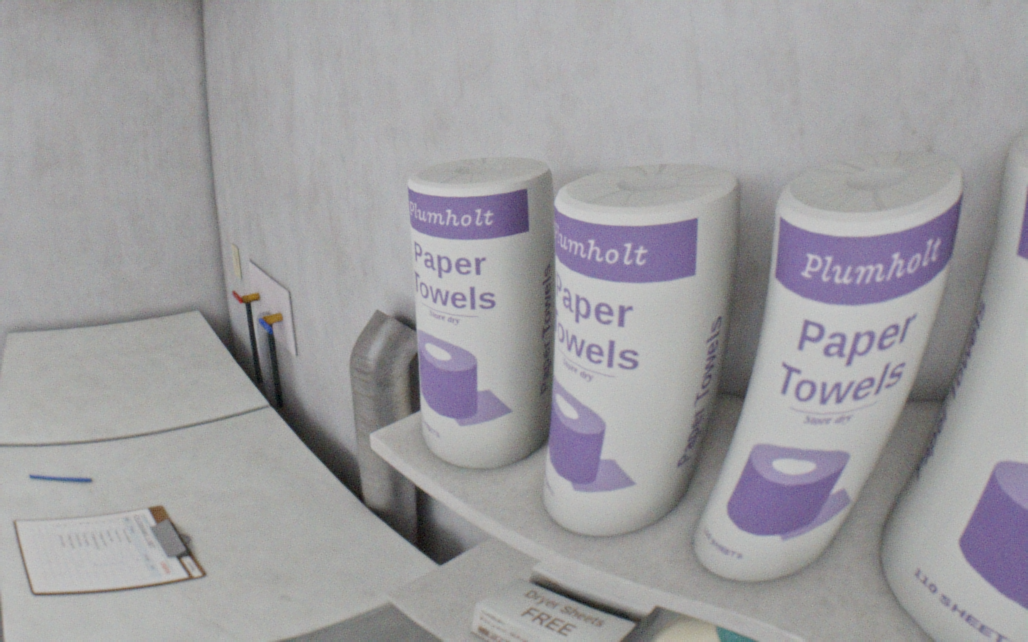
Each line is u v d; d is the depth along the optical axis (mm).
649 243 220
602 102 485
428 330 360
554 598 216
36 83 1489
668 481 180
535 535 207
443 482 298
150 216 1601
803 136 300
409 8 777
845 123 266
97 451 728
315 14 1048
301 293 1108
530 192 350
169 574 390
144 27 1721
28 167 1421
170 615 285
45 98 1497
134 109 1650
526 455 309
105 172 1554
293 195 1140
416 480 318
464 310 338
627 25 463
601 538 180
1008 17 121
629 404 204
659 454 186
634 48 455
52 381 989
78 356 1159
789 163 308
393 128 806
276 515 596
